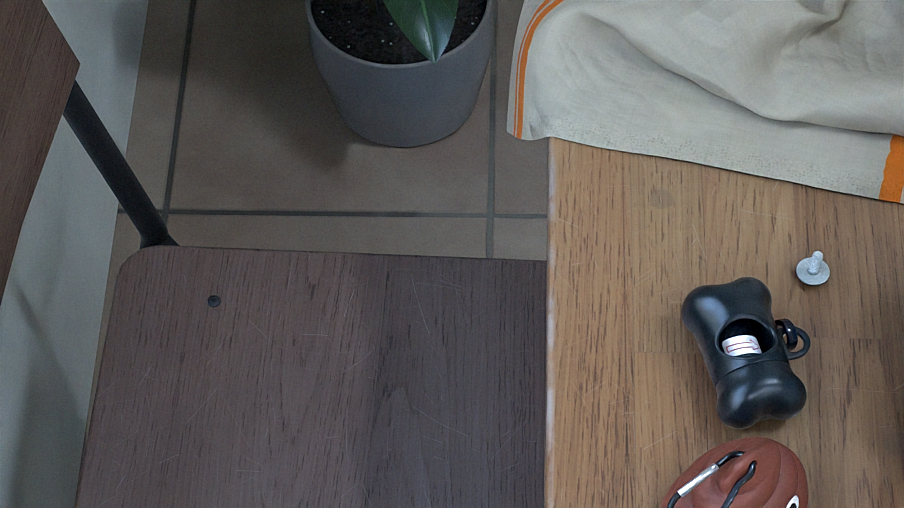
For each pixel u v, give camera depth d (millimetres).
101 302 1862
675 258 1015
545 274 1352
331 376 1311
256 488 1266
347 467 1273
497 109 1991
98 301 1848
